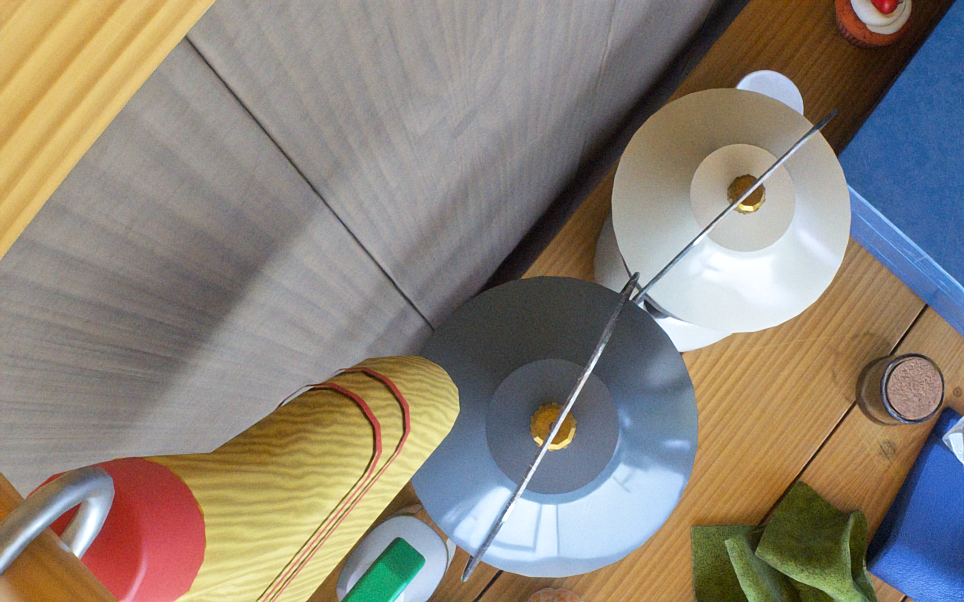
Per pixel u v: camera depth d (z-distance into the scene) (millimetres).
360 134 375
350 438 267
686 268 684
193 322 361
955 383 964
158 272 303
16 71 143
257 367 482
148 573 153
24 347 257
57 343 273
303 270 436
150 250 287
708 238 667
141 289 300
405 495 964
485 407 556
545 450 505
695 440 581
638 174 697
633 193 696
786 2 1003
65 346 279
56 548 129
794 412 964
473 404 567
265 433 248
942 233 874
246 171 308
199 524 174
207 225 311
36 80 149
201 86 245
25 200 169
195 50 234
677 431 576
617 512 567
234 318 399
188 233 302
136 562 151
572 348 568
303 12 264
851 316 972
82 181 227
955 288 881
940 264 871
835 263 694
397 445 300
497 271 1011
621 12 625
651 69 931
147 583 155
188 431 454
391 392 302
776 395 966
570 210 1195
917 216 875
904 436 960
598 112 840
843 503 955
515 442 550
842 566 896
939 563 916
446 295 836
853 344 969
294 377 566
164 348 353
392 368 319
